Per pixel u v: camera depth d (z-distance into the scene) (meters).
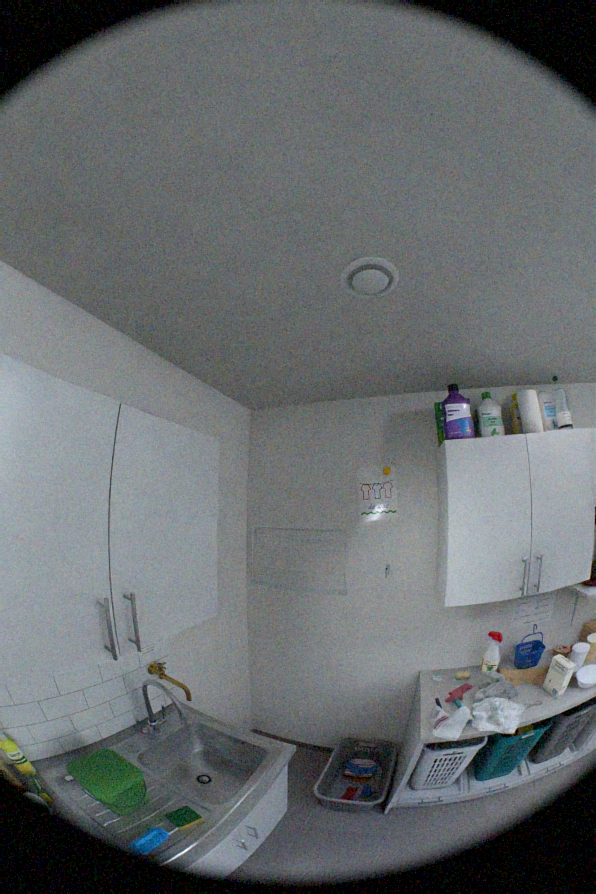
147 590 0.608
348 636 1.310
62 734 0.274
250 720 1.310
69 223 0.383
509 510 0.905
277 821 0.349
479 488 0.979
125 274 0.615
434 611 1.180
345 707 1.170
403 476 1.419
